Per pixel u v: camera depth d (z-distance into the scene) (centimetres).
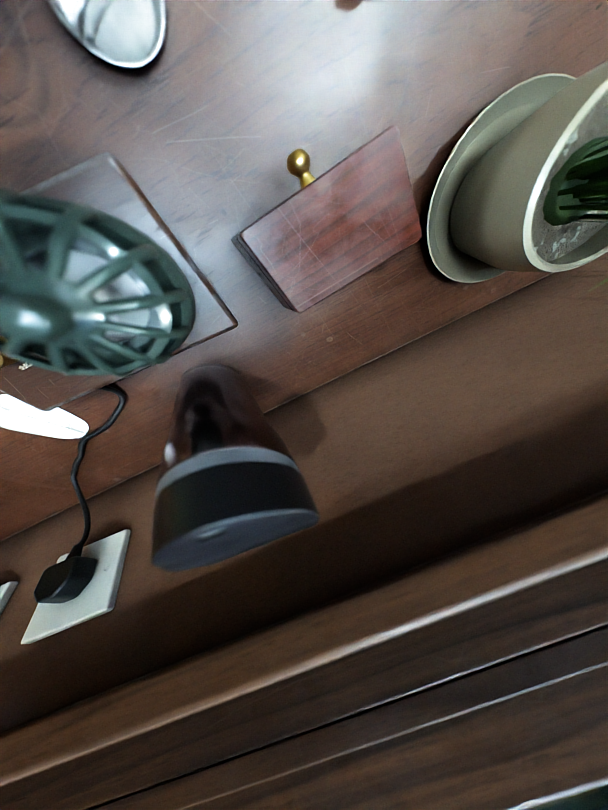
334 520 19.1
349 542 17.5
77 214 9.1
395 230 18.1
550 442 16.9
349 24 13.9
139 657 17.6
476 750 12.2
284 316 24.3
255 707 15.7
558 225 18.6
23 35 11.7
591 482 14.5
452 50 15.5
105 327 10.2
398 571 15.1
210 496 10.0
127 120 14.1
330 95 15.5
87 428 27.1
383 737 12.9
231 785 13.8
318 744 13.6
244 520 9.4
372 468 21.0
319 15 13.4
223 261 19.9
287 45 13.8
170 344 14.8
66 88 13.0
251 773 13.8
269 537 12.1
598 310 23.5
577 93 13.1
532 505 14.8
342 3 13.4
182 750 15.6
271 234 16.4
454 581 11.3
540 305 27.3
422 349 30.2
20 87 12.6
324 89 15.2
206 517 9.3
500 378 22.4
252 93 14.6
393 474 19.9
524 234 16.5
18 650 22.2
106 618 20.9
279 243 16.8
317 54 14.3
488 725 12.6
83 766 17.0
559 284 28.6
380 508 18.3
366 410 26.4
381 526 17.4
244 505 9.6
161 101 14.0
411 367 28.6
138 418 28.0
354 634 11.4
